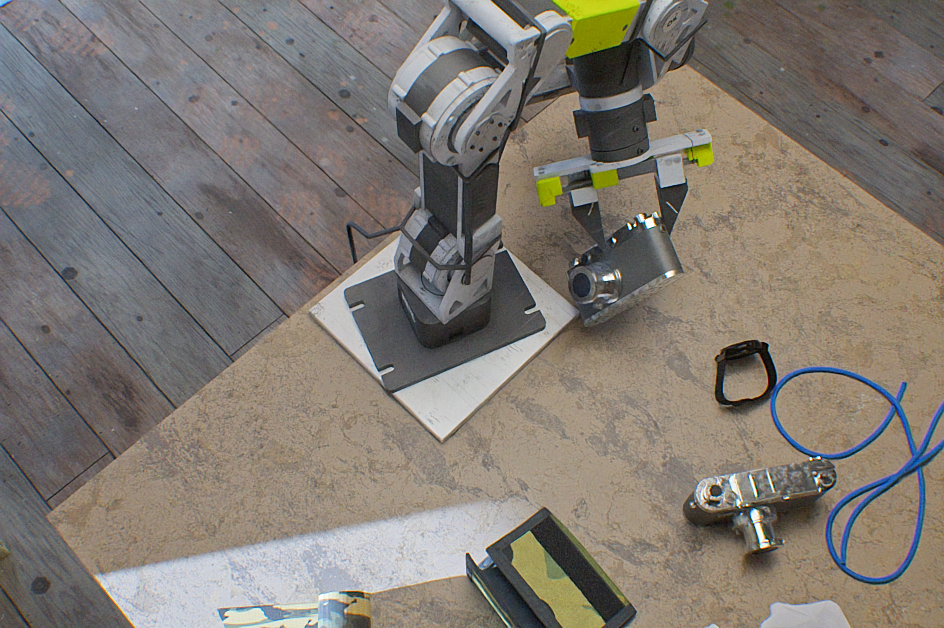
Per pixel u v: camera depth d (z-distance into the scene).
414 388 0.949
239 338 1.912
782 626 0.851
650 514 0.903
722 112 1.124
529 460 0.926
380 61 2.246
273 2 2.329
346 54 2.255
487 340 0.964
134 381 1.868
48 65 2.234
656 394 0.959
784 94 2.208
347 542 0.889
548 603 0.848
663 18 0.743
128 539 0.889
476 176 0.746
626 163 0.842
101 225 2.033
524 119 2.171
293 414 0.946
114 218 2.041
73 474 1.781
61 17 2.303
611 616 0.846
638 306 1.005
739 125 1.115
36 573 1.698
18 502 1.757
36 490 1.774
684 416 0.948
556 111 1.123
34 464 1.789
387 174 2.098
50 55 2.248
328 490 0.911
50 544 1.722
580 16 0.675
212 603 0.863
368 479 0.916
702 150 0.858
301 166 2.106
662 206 0.887
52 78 2.216
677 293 1.012
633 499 0.909
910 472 0.923
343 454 0.928
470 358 0.958
